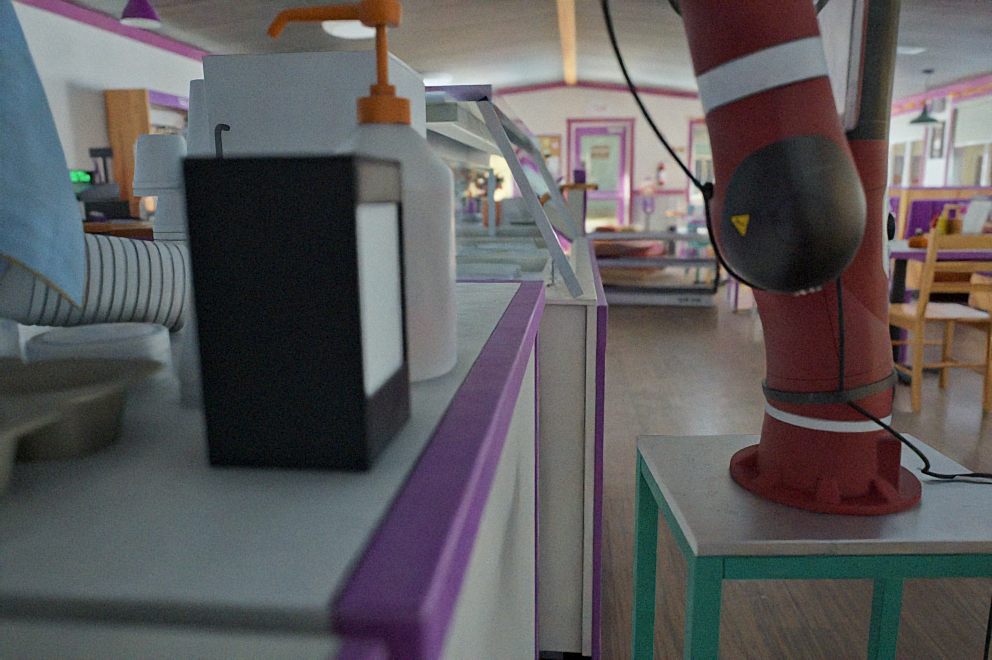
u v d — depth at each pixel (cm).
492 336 85.2
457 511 39.1
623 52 887.6
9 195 59.4
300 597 31.0
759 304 86.4
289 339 43.3
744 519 77.2
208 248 42.8
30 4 484.0
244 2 567.4
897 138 1020.1
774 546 72.5
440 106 139.7
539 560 153.7
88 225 366.2
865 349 79.0
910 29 638.2
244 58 103.5
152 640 28.1
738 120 60.7
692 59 63.7
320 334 43.1
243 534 36.8
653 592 105.2
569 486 149.8
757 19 58.2
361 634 30.3
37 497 41.5
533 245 302.9
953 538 72.6
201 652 27.4
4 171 59.3
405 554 34.4
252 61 103.5
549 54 924.5
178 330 88.4
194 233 42.7
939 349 488.5
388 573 32.7
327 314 42.8
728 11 58.9
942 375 394.3
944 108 886.3
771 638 177.8
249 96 104.5
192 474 44.7
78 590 31.7
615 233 672.3
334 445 44.4
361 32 658.7
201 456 47.7
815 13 60.0
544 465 149.5
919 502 80.9
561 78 1135.3
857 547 72.5
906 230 725.6
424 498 40.6
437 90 136.3
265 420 44.5
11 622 29.4
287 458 44.9
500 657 78.3
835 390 79.4
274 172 41.5
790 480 83.0
